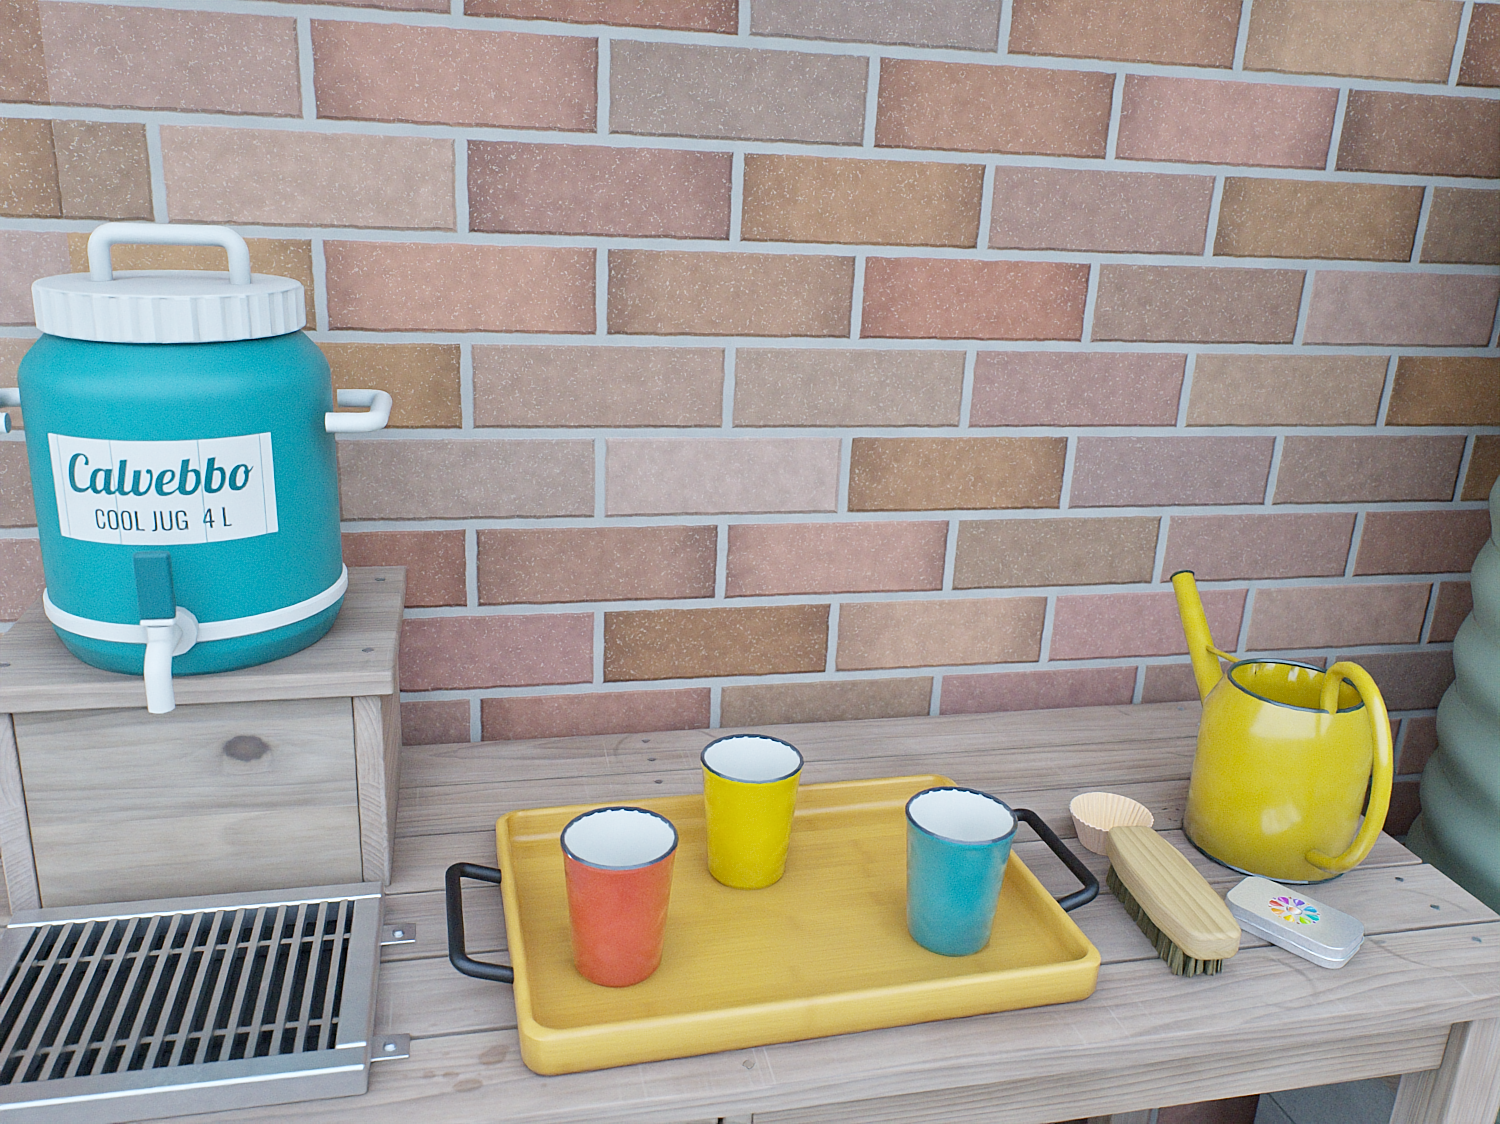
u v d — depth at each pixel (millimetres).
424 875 960
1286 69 1169
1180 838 1067
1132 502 1282
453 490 1122
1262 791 988
